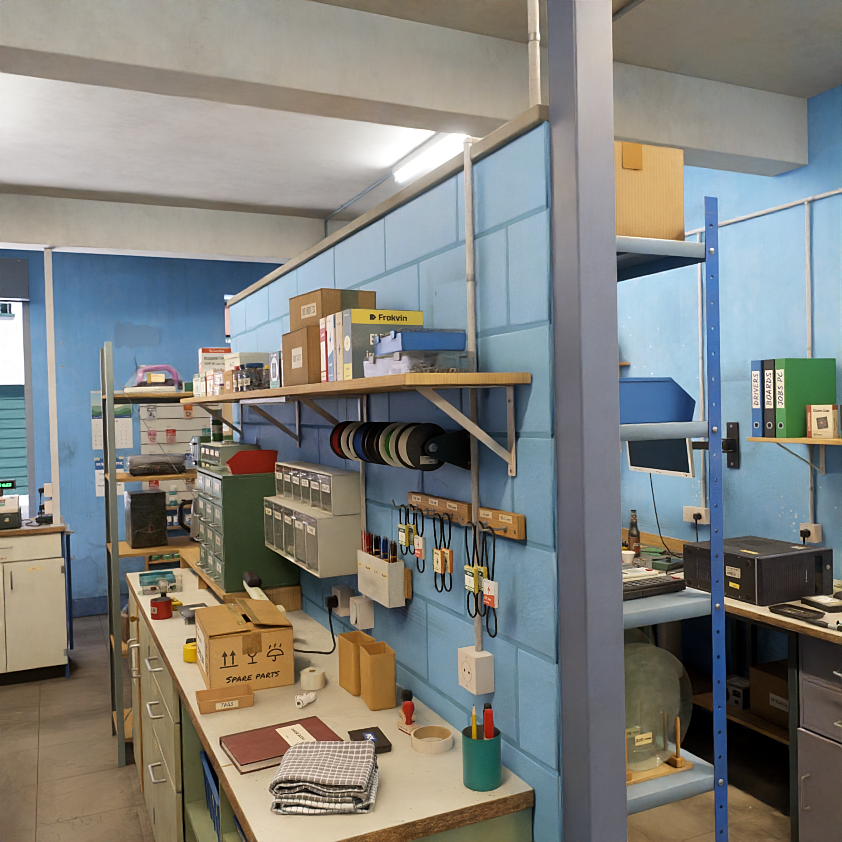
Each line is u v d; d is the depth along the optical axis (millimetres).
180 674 2159
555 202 1378
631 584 1618
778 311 3594
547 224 1391
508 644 1548
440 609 1820
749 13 2653
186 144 3823
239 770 1569
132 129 3602
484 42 2761
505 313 1522
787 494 3580
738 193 3780
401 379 1348
